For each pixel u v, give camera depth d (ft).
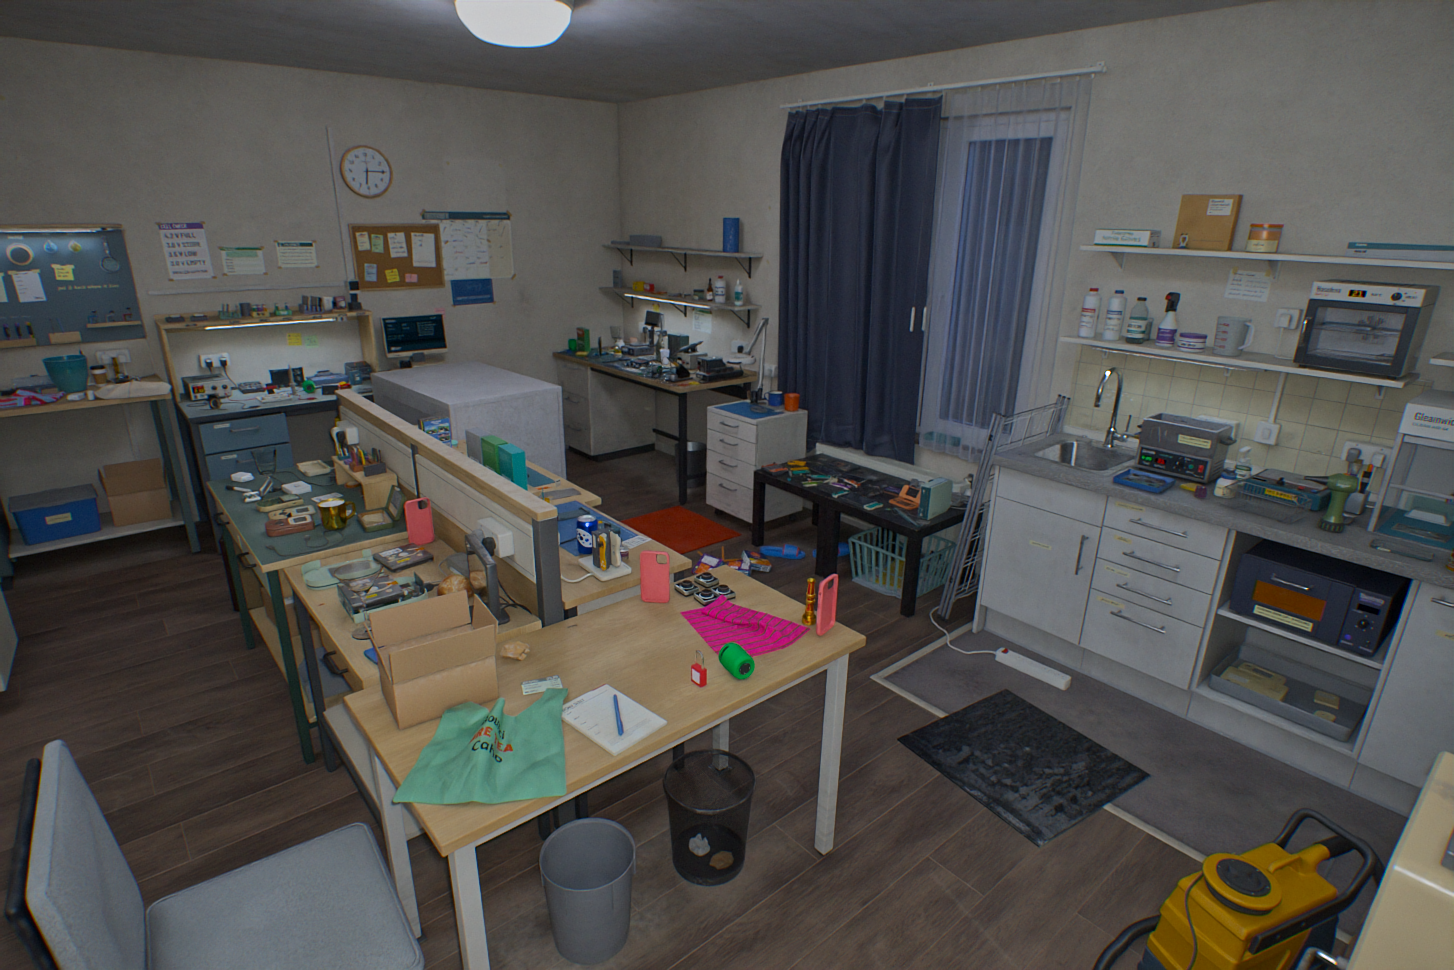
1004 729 9.481
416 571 7.793
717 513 16.119
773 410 15.085
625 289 19.312
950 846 7.717
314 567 7.771
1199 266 10.084
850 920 6.885
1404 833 3.390
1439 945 3.162
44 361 12.489
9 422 13.130
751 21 10.509
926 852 7.640
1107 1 9.164
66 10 10.250
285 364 15.653
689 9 9.939
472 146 16.878
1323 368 8.784
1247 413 9.988
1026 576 10.831
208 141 13.878
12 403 11.951
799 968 6.434
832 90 13.930
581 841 6.829
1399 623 7.761
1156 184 10.268
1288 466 9.760
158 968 4.686
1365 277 8.818
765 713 9.740
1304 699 9.212
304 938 4.930
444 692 5.576
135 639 11.115
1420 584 7.518
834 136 13.675
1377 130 8.472
